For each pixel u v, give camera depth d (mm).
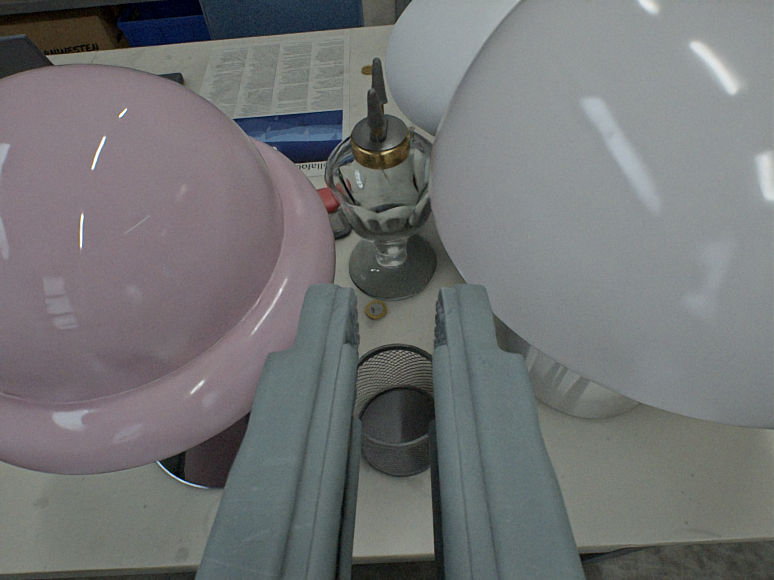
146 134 219
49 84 220
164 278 215
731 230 170
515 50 230
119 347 216
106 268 203
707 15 184
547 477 71
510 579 59
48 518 428
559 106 201
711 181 171
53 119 207
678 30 185
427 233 578
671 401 209
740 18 180
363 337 507
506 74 228
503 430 77
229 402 246
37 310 199
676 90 178
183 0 1982
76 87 221
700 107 174
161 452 242
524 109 213
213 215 229
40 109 208
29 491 443
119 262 204
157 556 405
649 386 208
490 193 226
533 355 411
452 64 408
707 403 202
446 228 265
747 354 183
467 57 403
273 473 72
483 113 235
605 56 195
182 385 238
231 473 73
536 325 226
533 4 241
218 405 244
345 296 108
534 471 71
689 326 185
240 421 458
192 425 241
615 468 419
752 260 170
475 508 68
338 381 88
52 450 231
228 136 254
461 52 404
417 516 409
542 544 63
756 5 181
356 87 749
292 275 273
